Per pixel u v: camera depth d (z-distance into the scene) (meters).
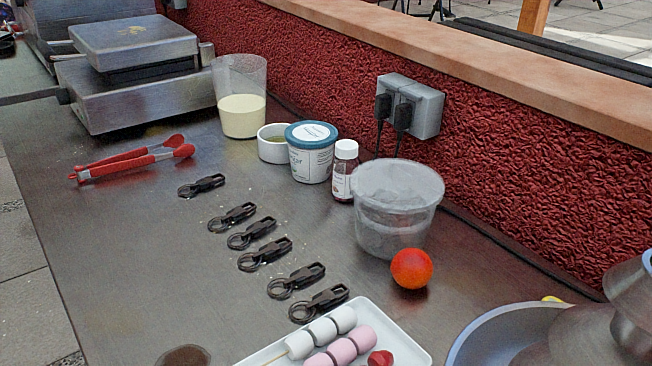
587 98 0.631
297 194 0.861
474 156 0.794
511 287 0.677
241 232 0.758
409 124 0.824
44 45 0.980
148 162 0.922
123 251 0.725
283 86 1.224
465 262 0.719
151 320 0.616
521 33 0.966
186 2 1.552
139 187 0.870
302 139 0.849
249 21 1.262
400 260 0.653
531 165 0.712
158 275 0.684
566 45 0.904
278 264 0.708
